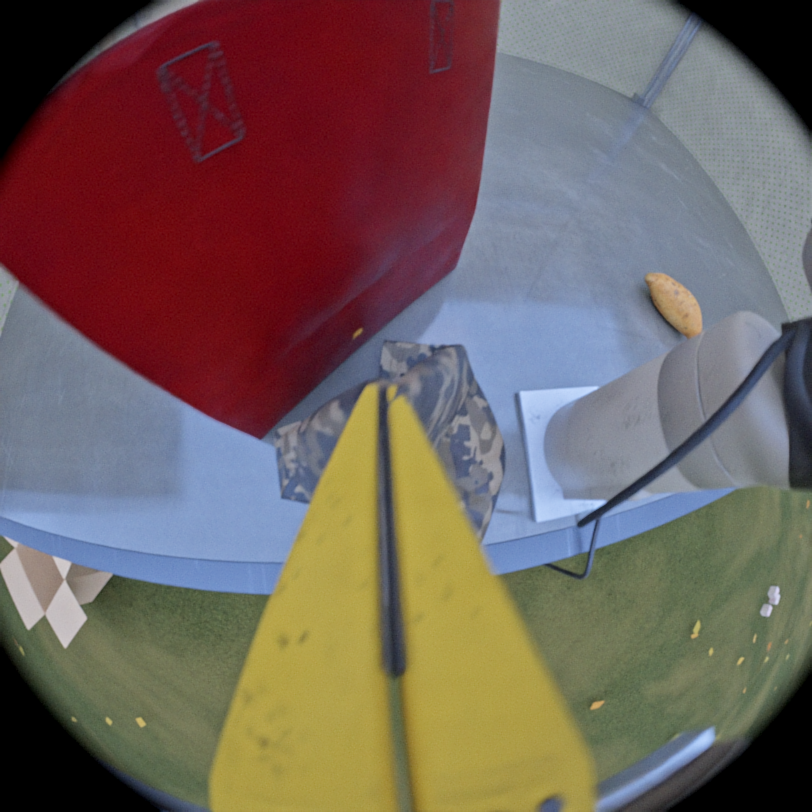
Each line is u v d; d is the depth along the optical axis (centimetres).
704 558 110.7
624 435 17.2
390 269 22.1
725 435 10.1
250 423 22.4
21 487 20.0
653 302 35.2
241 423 21.2
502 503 27.2
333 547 5.6
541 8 41.9
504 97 48.3
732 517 118.1
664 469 10.7
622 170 45.4
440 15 6.5
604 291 34.9
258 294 13.2
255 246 10.9
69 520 21.0
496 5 7.7
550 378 30.8
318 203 11.4
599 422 19.9
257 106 6.2
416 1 5.4
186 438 25.5
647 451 15.4
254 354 16.6
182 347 12.2
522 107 47.6
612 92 66.0
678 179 50.6
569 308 33.4
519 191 38.1
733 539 114.8
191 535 23.4
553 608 100.9
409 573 5.4
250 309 13.6
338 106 8.0
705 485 12.7
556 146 43.9
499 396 29.7
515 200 37.4
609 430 18.7
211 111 5.4
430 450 8.2
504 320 31.9
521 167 40.0
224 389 16.8
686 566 109.0
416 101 10.1
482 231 34.9
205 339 12.9
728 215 52.2
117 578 83.5
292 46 5.0
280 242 11.7
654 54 45.5
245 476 25.4
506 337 31.4
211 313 12.0
